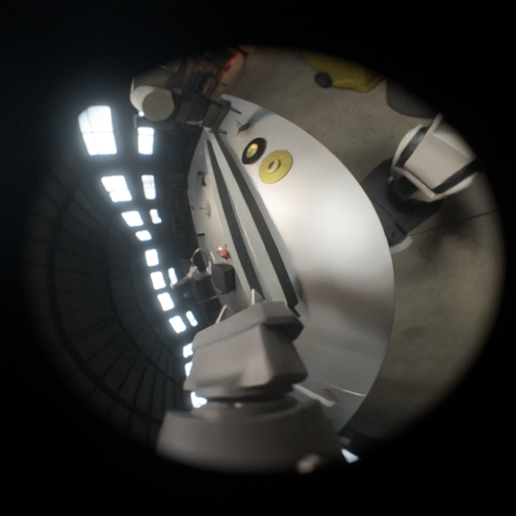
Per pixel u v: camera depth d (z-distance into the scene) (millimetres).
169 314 15458
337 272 162
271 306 78
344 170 100
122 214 6500
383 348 97
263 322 63
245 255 325
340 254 152
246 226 242
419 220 222
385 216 353
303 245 198
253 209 233
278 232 231
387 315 101
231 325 73
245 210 229
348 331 157
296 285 235
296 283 233
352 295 148
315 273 194
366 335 128
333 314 180
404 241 306
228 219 311
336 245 153
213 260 603
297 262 218
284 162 157
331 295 178
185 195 4224
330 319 187
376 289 116
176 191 4031
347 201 118
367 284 127
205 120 102
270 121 120
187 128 1375
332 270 168
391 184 224
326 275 179
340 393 163
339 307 169
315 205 157
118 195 4373
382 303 109
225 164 235
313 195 152
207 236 584
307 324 236
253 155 192
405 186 164
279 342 52
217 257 539
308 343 247
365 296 131
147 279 14595
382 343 101
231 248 321
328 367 203
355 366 138
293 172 157
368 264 122
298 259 214
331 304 181
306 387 324
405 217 278
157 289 15483
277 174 179
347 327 159
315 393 279
